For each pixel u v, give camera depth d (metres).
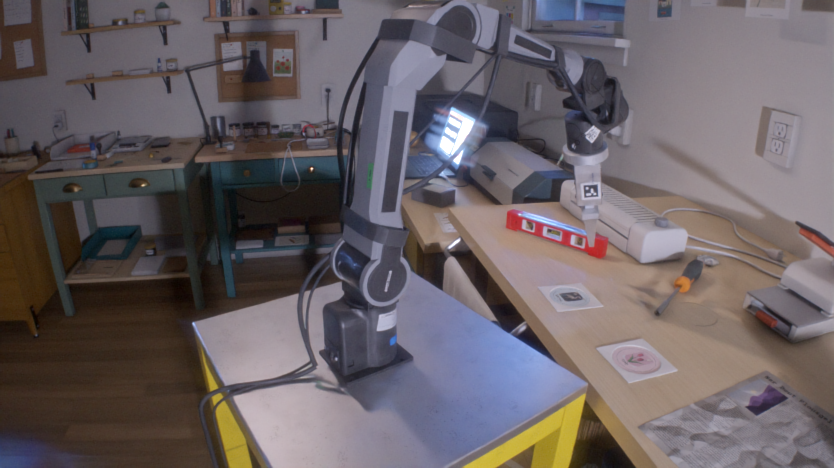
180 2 2.429
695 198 1.332
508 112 2.153
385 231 0.545
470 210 1.223
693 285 0.868
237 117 2.714
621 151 1.673
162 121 2.624
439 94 2.649
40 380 1.795
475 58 2.888
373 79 0.533
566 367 0.684
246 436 0.545
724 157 1.210
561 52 0.650
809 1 0.886
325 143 2.499
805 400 0.555
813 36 0.893
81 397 1.739
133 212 2.757
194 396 1.825
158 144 2.442
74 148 2.361
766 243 1.057
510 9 2.477
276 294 2.604
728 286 0.862
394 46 0.520
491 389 0.583
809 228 0.672
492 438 0.507
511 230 1.107
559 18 7.339
